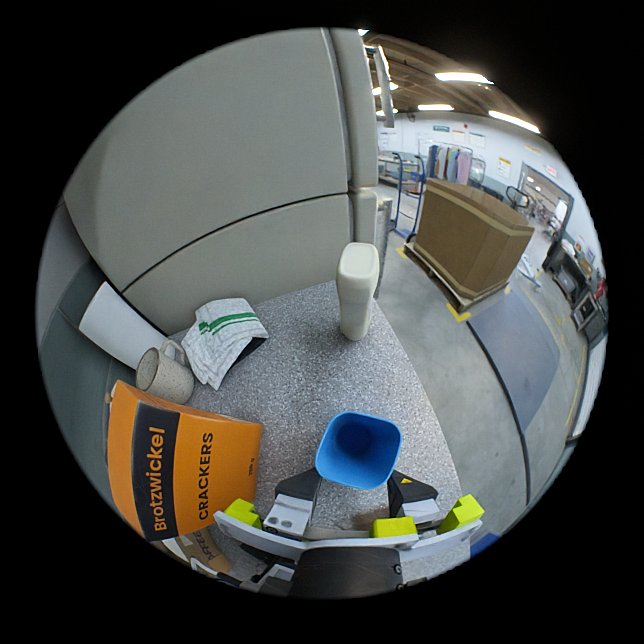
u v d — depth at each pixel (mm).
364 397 214
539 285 1052
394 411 194
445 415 808
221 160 145
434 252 1351
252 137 133
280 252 302
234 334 245
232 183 179
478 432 649
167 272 240
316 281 386
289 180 203
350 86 83
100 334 112
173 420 74
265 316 322
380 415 195
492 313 1121
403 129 3728
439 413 829
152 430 53
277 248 294
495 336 988
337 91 96
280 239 281
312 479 86
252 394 233
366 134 158
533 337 830
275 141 148
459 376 937
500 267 883
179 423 78
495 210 1056
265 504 125
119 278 183
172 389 190
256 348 280
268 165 176
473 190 1166
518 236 612
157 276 234
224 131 110
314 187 222
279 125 129
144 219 147
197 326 268
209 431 106
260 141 142
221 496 82
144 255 190
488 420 668
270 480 151
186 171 132
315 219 269
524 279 1335
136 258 184
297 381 240
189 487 57
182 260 239
